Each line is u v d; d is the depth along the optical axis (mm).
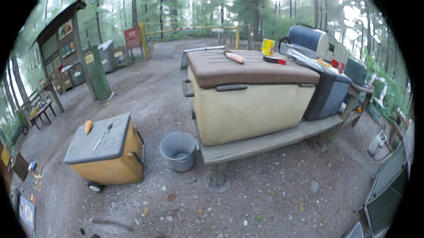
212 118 553
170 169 1029
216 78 432
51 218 379
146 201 816
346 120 872
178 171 1008
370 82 1322
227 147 684
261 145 683
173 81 2348
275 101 563
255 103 546
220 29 4016
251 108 562
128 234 599
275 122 673
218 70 422
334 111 840
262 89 501
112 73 3501
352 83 649
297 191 805
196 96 530
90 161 604
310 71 511
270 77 468
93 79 1683
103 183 801
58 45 980
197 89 489
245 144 694
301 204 720
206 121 562
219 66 442
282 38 3235
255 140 712
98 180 758
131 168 766
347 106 809
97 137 708
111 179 781
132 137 883
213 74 421
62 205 573
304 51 2880
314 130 749
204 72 415
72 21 842
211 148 683
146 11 11791
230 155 646
